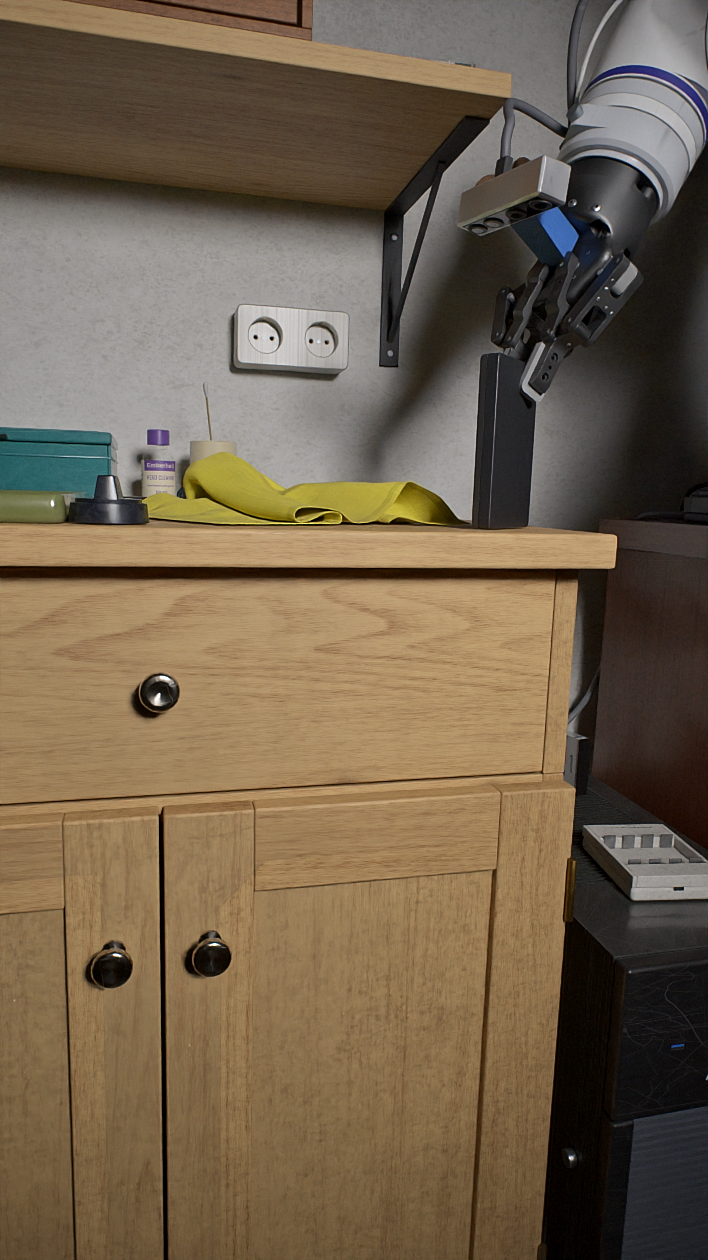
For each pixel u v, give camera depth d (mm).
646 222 586
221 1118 568
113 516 488
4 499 475
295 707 549
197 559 486
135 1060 545
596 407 1069
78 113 731
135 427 937
